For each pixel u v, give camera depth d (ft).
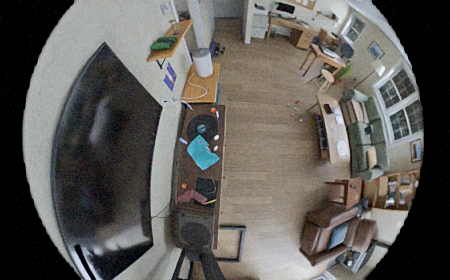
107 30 0.669
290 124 5.861
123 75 1.107
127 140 1.372
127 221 1.105
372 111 3.621
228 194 5.075
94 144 0.792
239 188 5.132
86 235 0.346
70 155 0.460
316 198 4.672
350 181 3.055
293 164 5.291
